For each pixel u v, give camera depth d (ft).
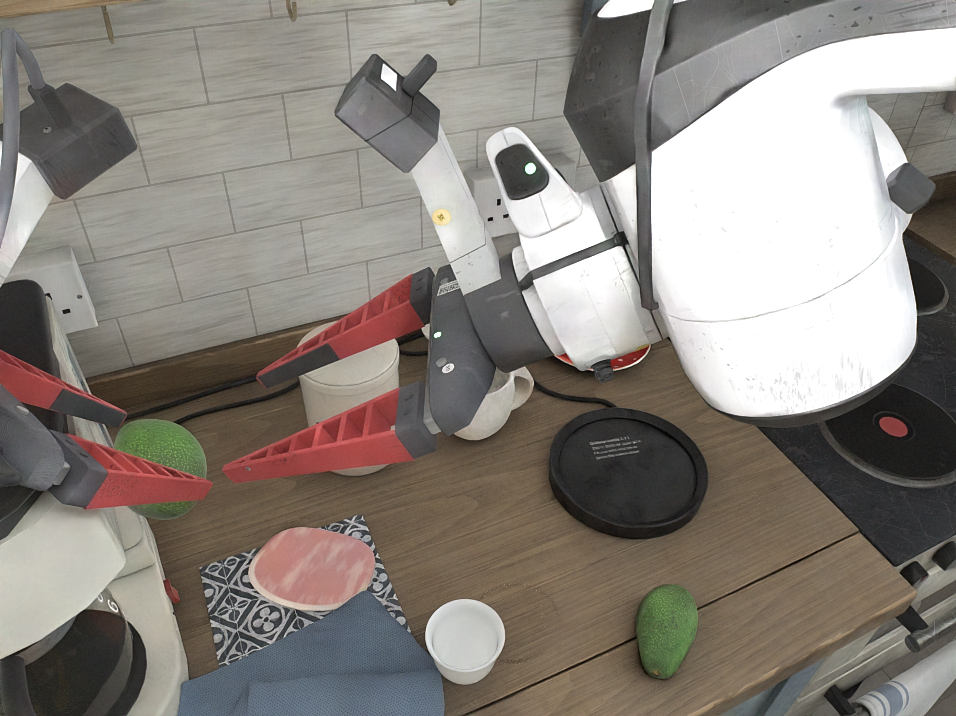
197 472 1.454
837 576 2.485
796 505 2.720
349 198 2.884
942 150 4.409
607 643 2.280
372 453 1.188
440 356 1.227
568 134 3.146
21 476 0.915
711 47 0.679
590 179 3.352
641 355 3.263
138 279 2.704
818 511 2.701
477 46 2.722
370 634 2.240
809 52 0.652
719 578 2.471
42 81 0.940
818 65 0.652
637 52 0.726
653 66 0.709
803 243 0.775
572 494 2.664
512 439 2.940
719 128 0.724
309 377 2.473
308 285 3.048
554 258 1.150
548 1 2.730
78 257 2.553
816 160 0.741
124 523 2.116
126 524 2.123
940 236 4.319
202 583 2.394
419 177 1.110
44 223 2.430
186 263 2.750
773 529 2.633
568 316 1.154
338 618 2.298
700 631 2.318
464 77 2.777
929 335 3.600
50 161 0.962
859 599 2.417
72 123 0.991
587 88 0.786
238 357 3.075
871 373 0.850
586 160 3.275
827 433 3.032
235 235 2.769
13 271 2.386
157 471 1.291
